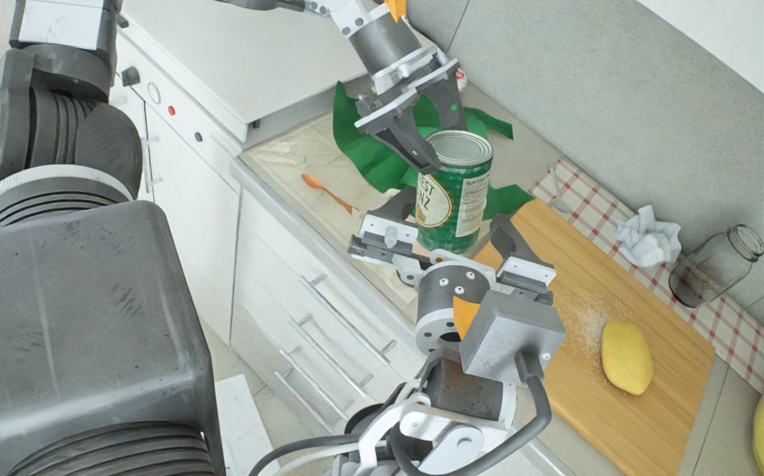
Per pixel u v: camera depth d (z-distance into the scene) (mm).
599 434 647
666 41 792
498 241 447
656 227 946
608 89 909
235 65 850
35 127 272
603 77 904
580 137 1001
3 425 167
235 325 1267
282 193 772
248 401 955
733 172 821
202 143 905
